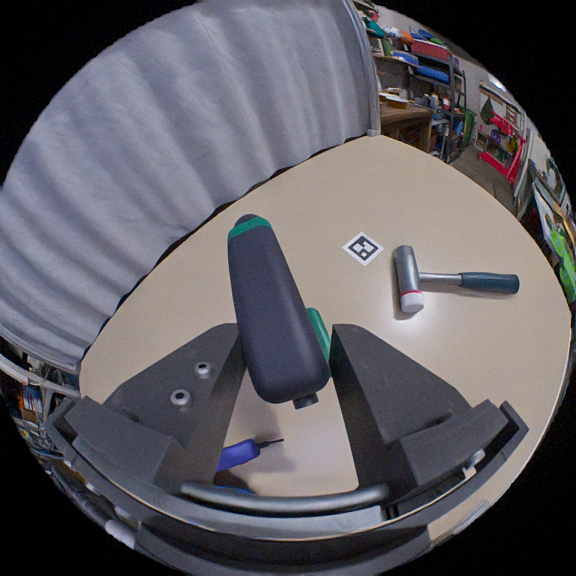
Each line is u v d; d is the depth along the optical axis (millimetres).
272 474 189
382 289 275
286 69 246
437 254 271
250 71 227
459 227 278
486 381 153
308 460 191
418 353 219
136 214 347
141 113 183
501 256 219
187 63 140
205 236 437
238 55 176
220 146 347
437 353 209
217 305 338
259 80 254
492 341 175
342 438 197
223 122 309
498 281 180
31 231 119
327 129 452
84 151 149
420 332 230
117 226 318
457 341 203
